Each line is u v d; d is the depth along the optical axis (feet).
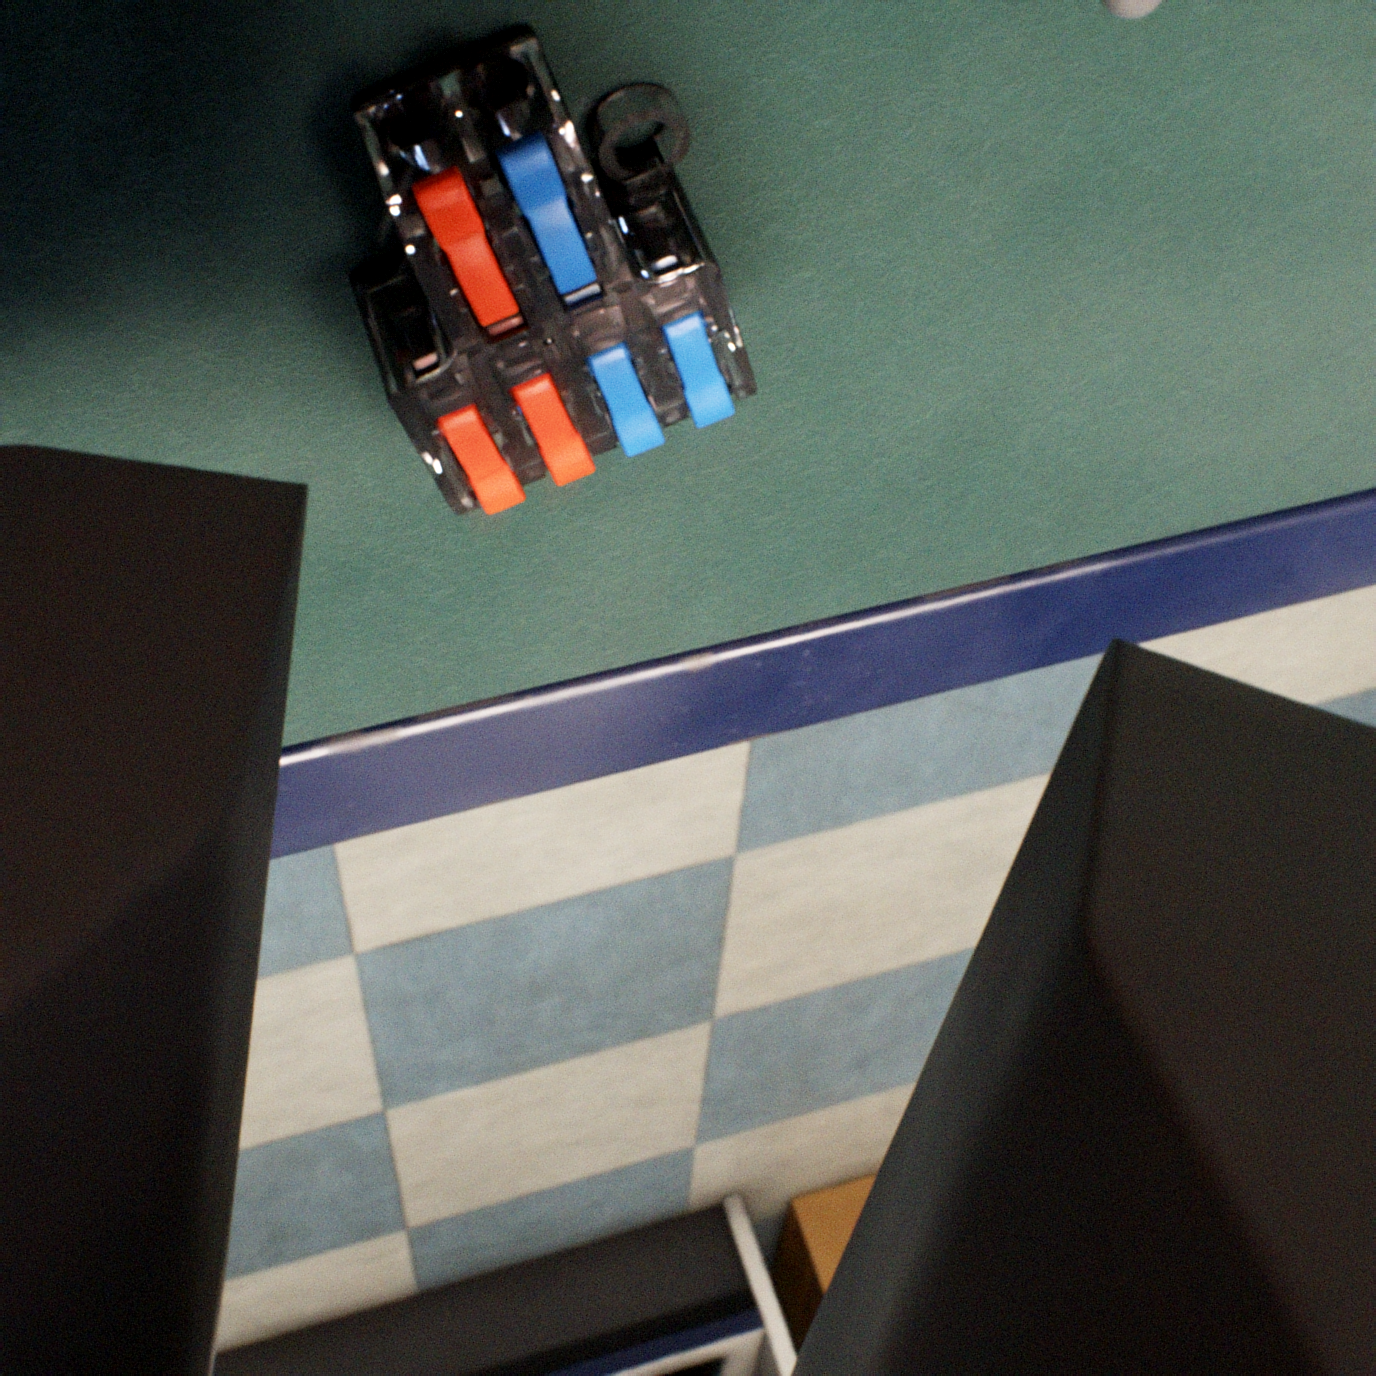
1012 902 0.284
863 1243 0.332
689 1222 7.355
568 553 0.625
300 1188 6.084
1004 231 0.567
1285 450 0.705
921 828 5.411
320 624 0.616
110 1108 0.190
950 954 6.174
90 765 0.192
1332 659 5.354
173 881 0.183
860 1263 0.323
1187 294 0.616
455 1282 7.198
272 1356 7.028
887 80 0.508
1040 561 0.714
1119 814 0.225
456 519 0.595
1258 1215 0.168
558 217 0.455
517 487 0.528
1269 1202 0.170
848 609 0.701
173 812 0.187
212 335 0.507
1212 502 0.718
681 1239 7.319
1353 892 0.223
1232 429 0.684
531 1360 7.057
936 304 0.584
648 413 0.522
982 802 5.398
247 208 0.478
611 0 0.462
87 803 0.186
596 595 0.648
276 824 0.696
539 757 0.713
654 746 0.731
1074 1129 0.199
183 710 0.204
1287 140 0.573
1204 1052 0.187
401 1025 5.403
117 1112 0.193
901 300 0.578
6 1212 0.176
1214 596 0.769
